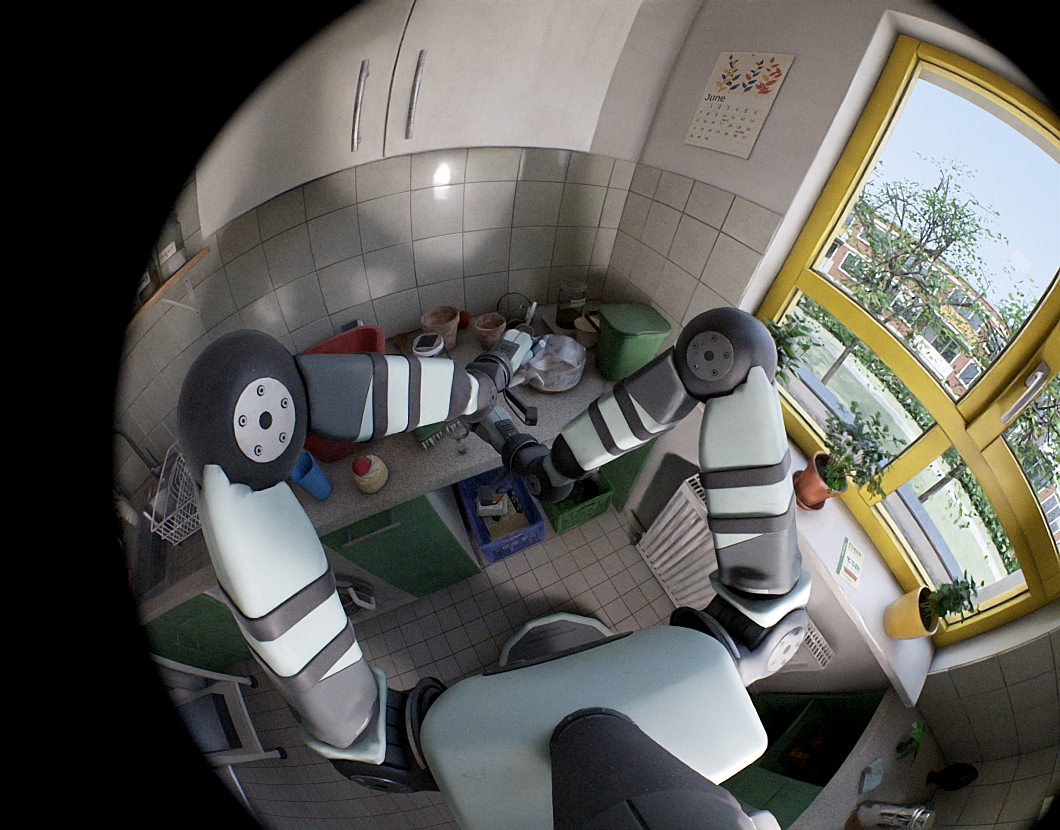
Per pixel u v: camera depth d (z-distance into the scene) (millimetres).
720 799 51
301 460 345
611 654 212
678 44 317
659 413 273
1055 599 183
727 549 261
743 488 240
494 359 379
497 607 1141
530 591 1233
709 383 230
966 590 365
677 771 69
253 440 55
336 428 119
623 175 714
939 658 443
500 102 234
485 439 439
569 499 1558
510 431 446
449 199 506
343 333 477
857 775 325
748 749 163
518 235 723
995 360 307
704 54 315
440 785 91
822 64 180
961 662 359
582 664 201
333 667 88
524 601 1197
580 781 67
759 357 217
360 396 137
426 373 208
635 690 182
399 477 498
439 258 627
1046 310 161
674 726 168
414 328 740
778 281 641
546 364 800
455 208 538
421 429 524
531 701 162
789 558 240
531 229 730
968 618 419
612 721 135
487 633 1058
